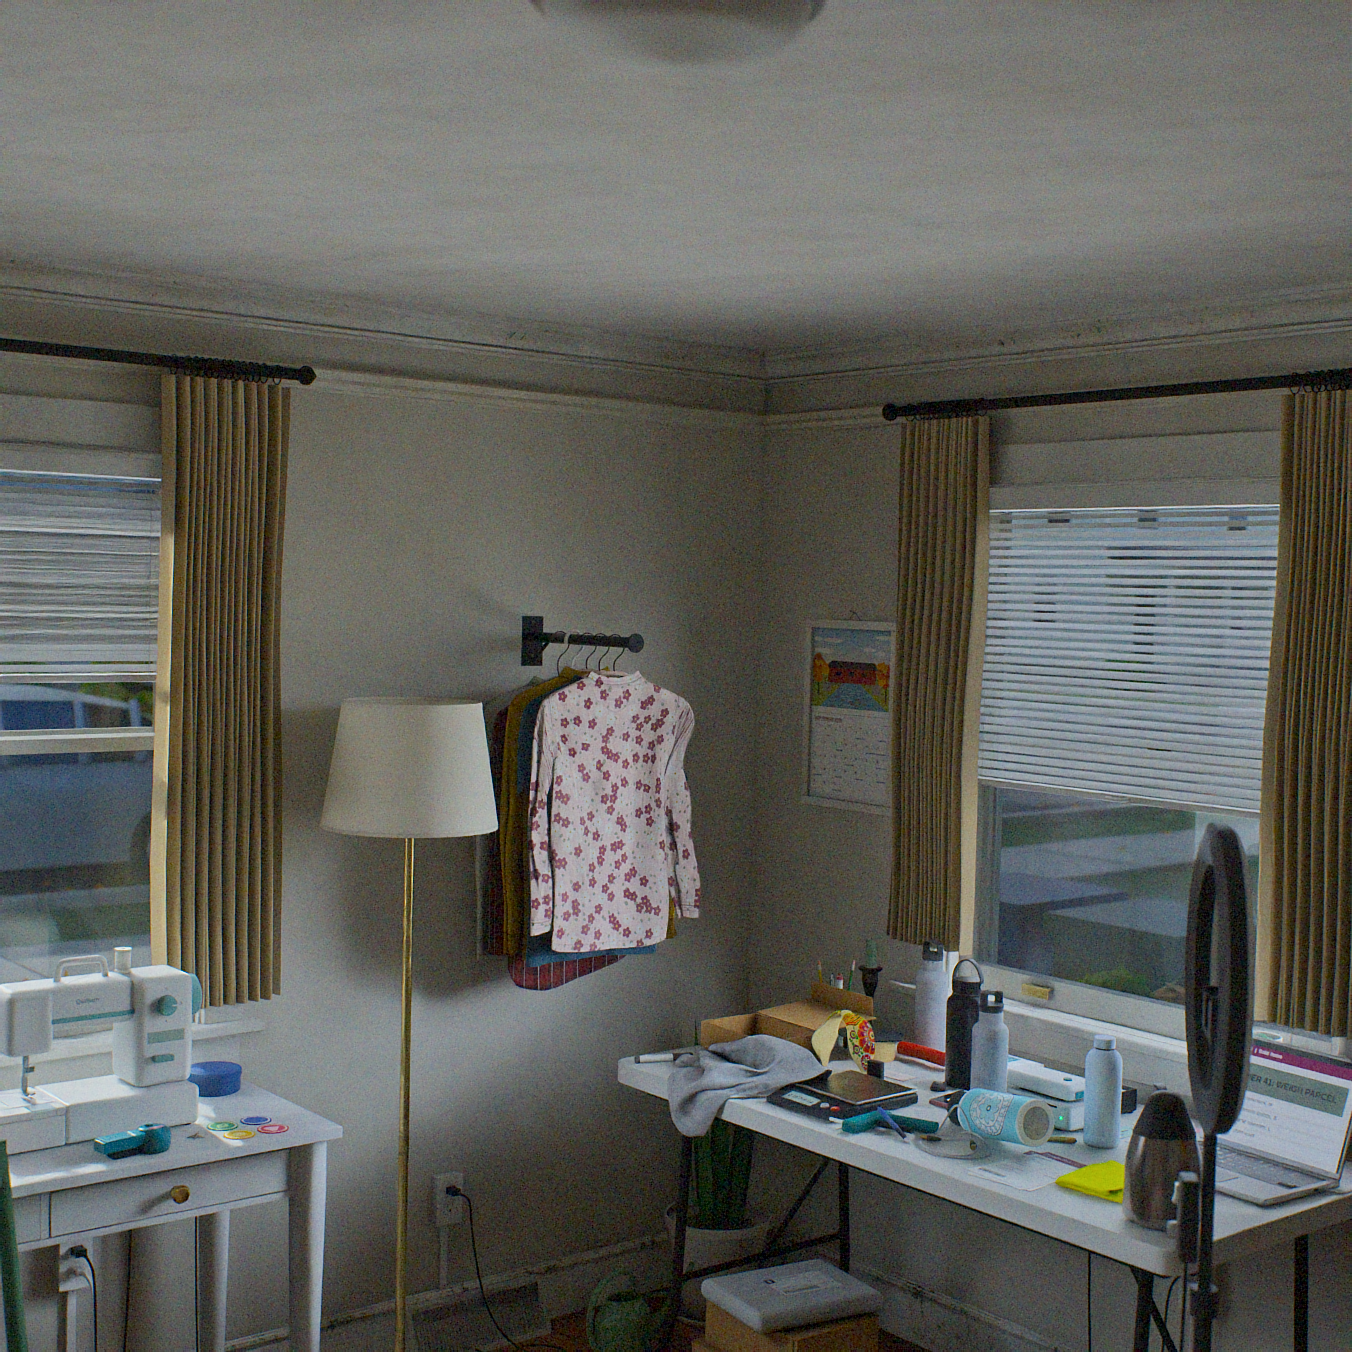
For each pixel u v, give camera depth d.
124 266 3.789
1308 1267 3.764
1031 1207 3.332
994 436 4.376
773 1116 3.853
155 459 3.875
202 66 2.298
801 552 4.882
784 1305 4.046
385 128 2.589
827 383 4.803
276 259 3.671
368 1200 4.343
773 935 4.978
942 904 4.399
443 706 3.957
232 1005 3.999
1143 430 4.054
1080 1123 3.788
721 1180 4.700
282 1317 4.218
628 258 3.559
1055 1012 4.289
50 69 2.330
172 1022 3.631
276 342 4.087
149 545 3.899
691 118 2.490
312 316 4.121
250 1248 4.159
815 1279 4.202
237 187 3.005
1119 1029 4.136
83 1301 3.922
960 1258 4.480
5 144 2.745
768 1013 4.406
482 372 4.423
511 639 4.513
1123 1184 3.265
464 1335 4.440
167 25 2.131
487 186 2.948
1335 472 3.611
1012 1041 4.330
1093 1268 4.177
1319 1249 3.745
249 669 3.999
